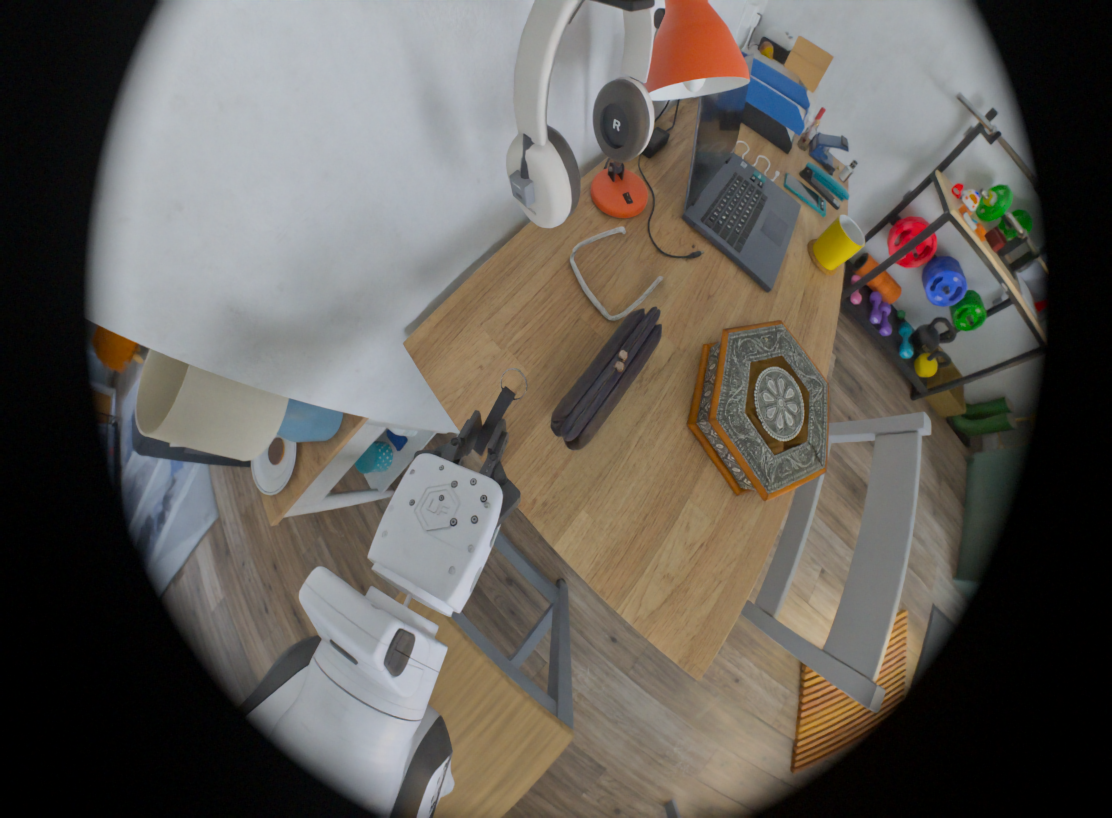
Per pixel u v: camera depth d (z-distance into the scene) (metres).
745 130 0.720
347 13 0.144
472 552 0.170
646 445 0.347
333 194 0.220
